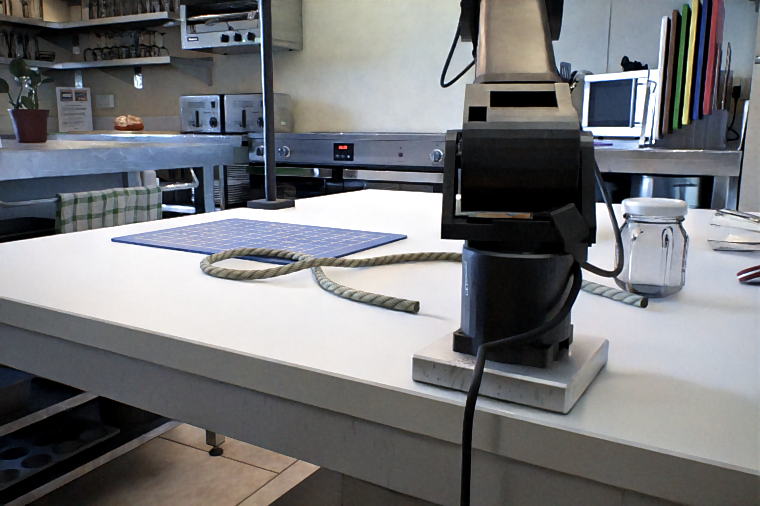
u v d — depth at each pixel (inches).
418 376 14.34
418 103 136.04
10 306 21.34
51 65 162.05
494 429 13.06
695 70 67.42
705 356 16.13
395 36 136.03
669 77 64.65
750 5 106.28
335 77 144.25
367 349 16.54
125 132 143.41
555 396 12.80
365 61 140.19
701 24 62.71
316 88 146.98
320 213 42.36
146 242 30.89
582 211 13.62
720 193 57.42
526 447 12.77
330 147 119.88
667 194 98.49
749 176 54.59
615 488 12.40
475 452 13.82
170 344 17.62
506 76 16.10
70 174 54.47
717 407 13.19
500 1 20.68
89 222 55.45
